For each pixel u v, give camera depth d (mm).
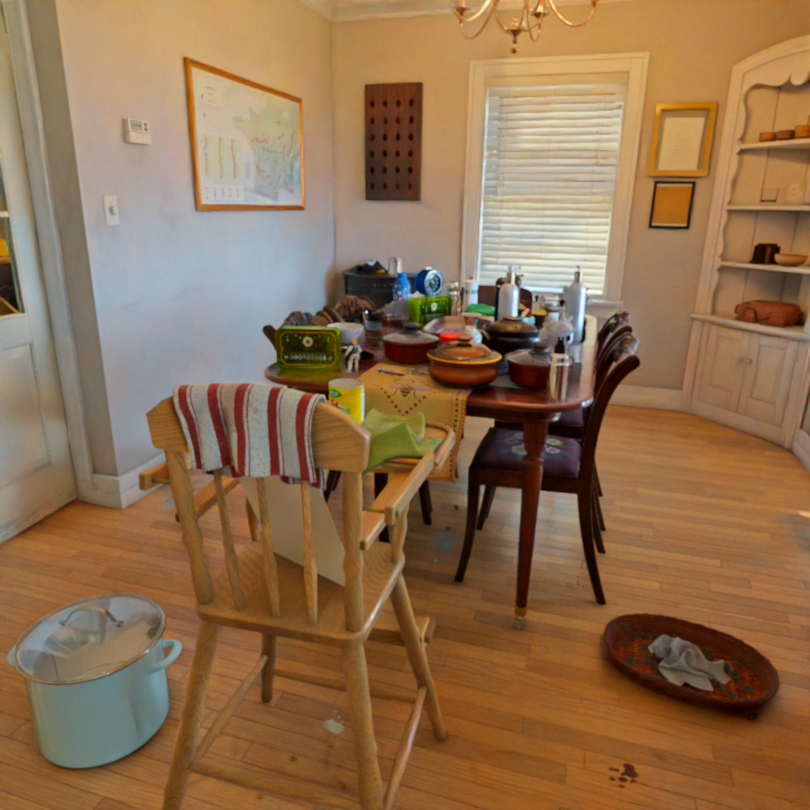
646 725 1572
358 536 948
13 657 1398
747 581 2194
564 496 2819
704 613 2014
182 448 953
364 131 4179
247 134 3235
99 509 2624
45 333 2458
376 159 4139
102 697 1377
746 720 1593
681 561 2312
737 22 3419
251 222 3392
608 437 3562
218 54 2964
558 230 4013
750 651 1770
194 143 2825
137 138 2480
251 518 1277
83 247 2342
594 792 1388
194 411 918
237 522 2537
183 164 2806
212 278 3105
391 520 911
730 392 3737
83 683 1350
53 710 1366
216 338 3192
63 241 2362
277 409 890
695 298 3868
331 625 1038
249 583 1148
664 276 3885
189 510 1013
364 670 1048
